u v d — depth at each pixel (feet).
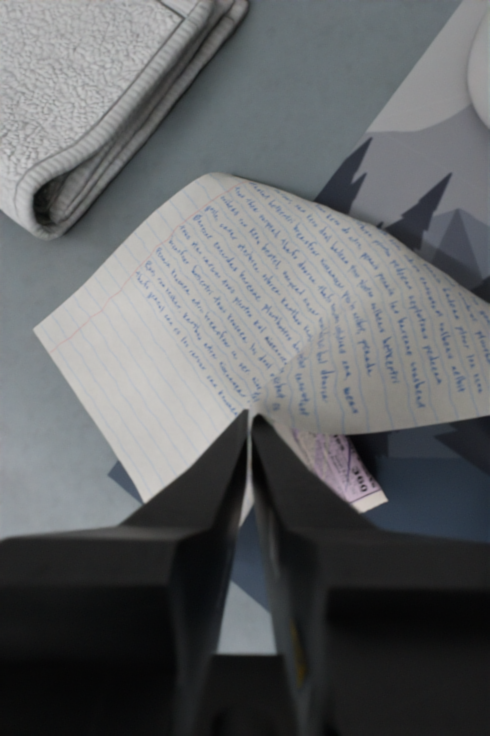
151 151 0.642
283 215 0.532
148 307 0.575
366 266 0.472
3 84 0.602
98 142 0.574
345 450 0.493
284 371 0.429
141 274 0.580
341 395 0.396
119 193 0.641
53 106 0.590
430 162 0.575
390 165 0.582
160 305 0.566
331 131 0.605
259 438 0.340
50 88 0.599
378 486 0.494
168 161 0.636
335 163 0.598
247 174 0.615
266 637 0.530
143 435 0.573
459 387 0.412
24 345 0.631
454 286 0.471
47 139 0.568
